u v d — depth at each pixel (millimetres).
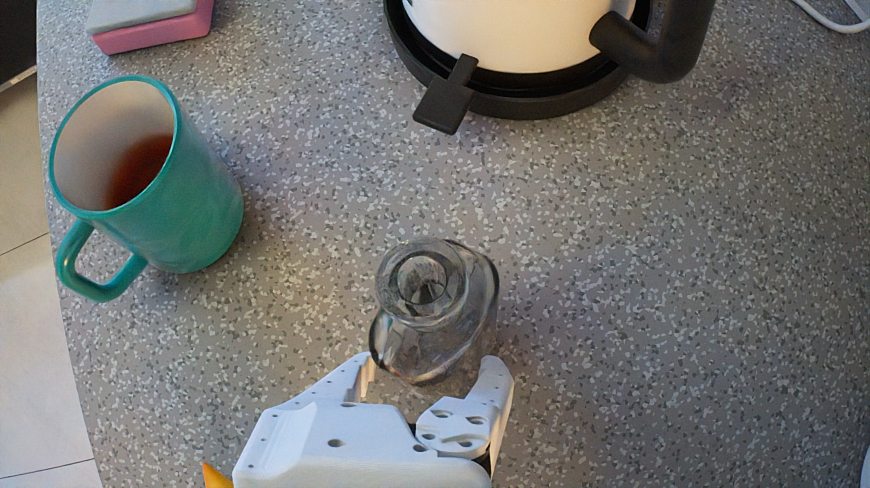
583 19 305
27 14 1698
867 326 234
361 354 220
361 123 382
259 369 314
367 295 325
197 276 350
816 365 236
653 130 336
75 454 1113
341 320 320
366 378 212
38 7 521
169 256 322
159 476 288
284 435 148
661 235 303
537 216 327
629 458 246
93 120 324
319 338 317
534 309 300
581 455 254
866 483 177
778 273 271
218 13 458
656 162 325
